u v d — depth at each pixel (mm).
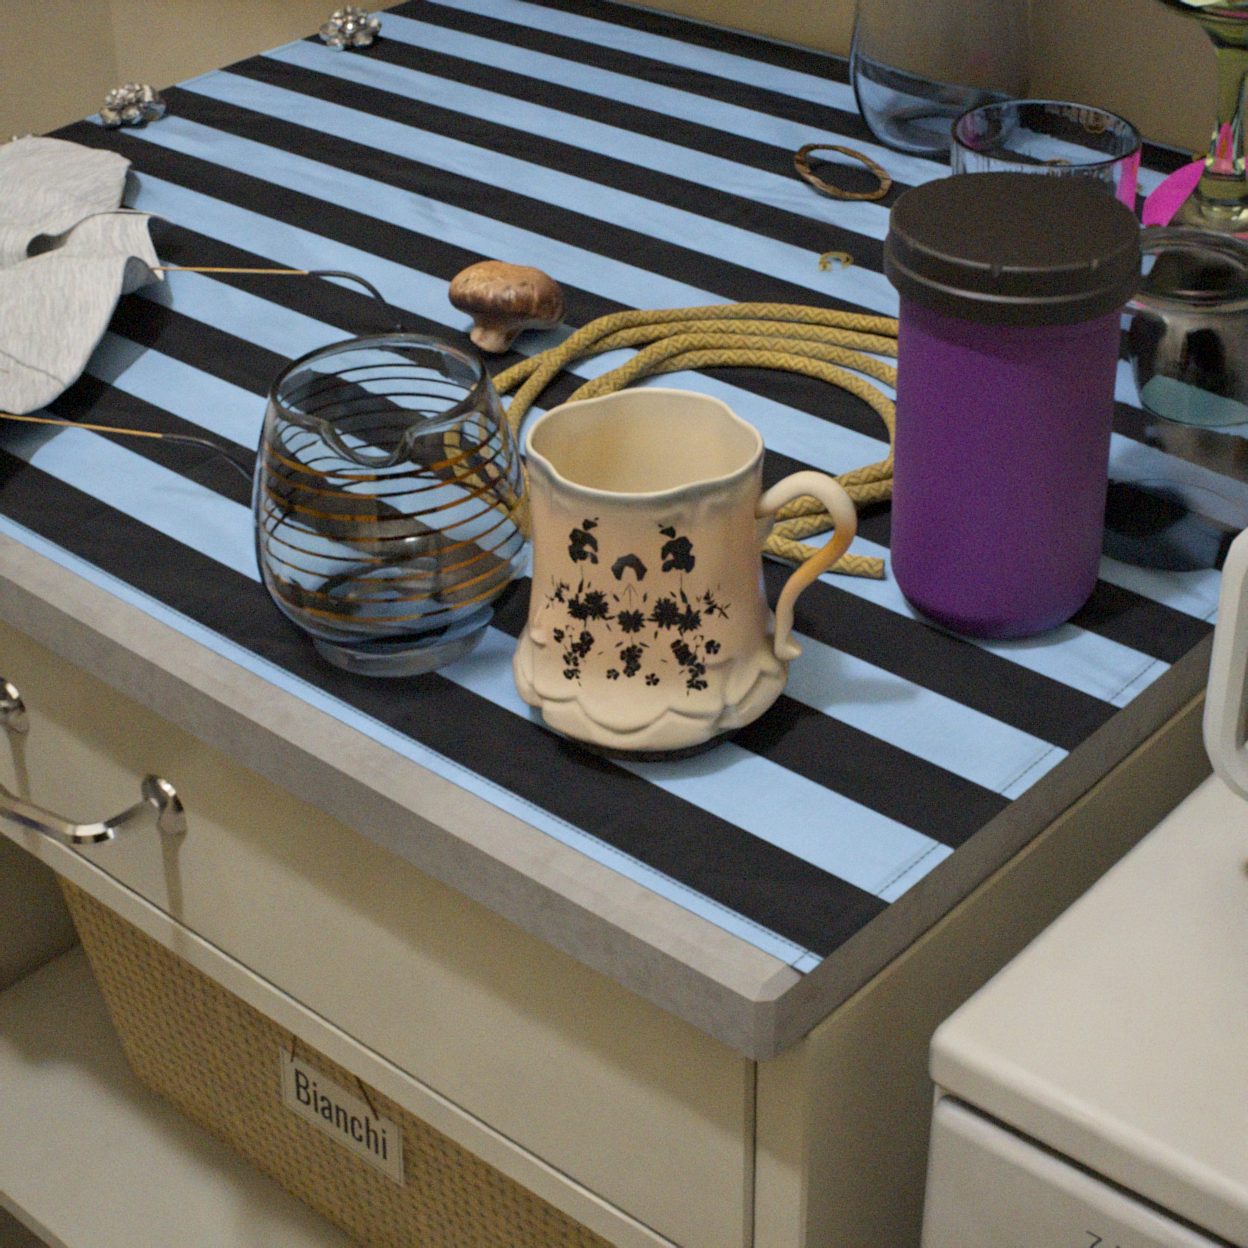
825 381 918
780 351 933
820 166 1109
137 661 779
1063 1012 654
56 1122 1259
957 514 728
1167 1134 611
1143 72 1141
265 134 1170
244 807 813
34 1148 1242
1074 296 679
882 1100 701
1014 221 702
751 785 698
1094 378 706
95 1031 1322
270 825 806
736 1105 688
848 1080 678
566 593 682
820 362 917
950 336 698
